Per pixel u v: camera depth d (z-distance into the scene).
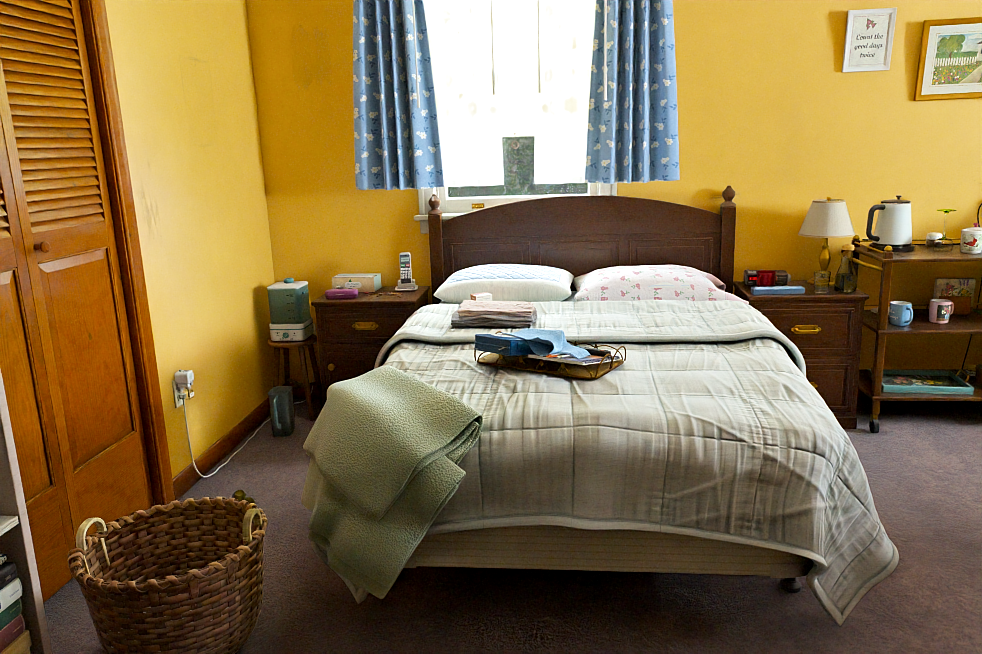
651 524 2.001
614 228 3.782
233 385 3.585
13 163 2.233
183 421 3.125
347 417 2.072
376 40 3.633
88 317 2.568
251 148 3.814
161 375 2.962
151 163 2.908
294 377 4.205
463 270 3.635
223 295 3.491
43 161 2.375
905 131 3.602
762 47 3.581
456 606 2.285
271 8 3.767
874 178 3.663
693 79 3.643
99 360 2.625
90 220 2.590
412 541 2.000
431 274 3.916
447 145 3.764
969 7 3.459
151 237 2.901
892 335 3.824
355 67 3.602
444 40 3.723
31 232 2.302
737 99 3.644
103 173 2.655
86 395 2.555
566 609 2.252
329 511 2.040
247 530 2.032
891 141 3.618
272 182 3.966
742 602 2.259
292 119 3.881
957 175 3.624
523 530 2.073
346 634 2.174
